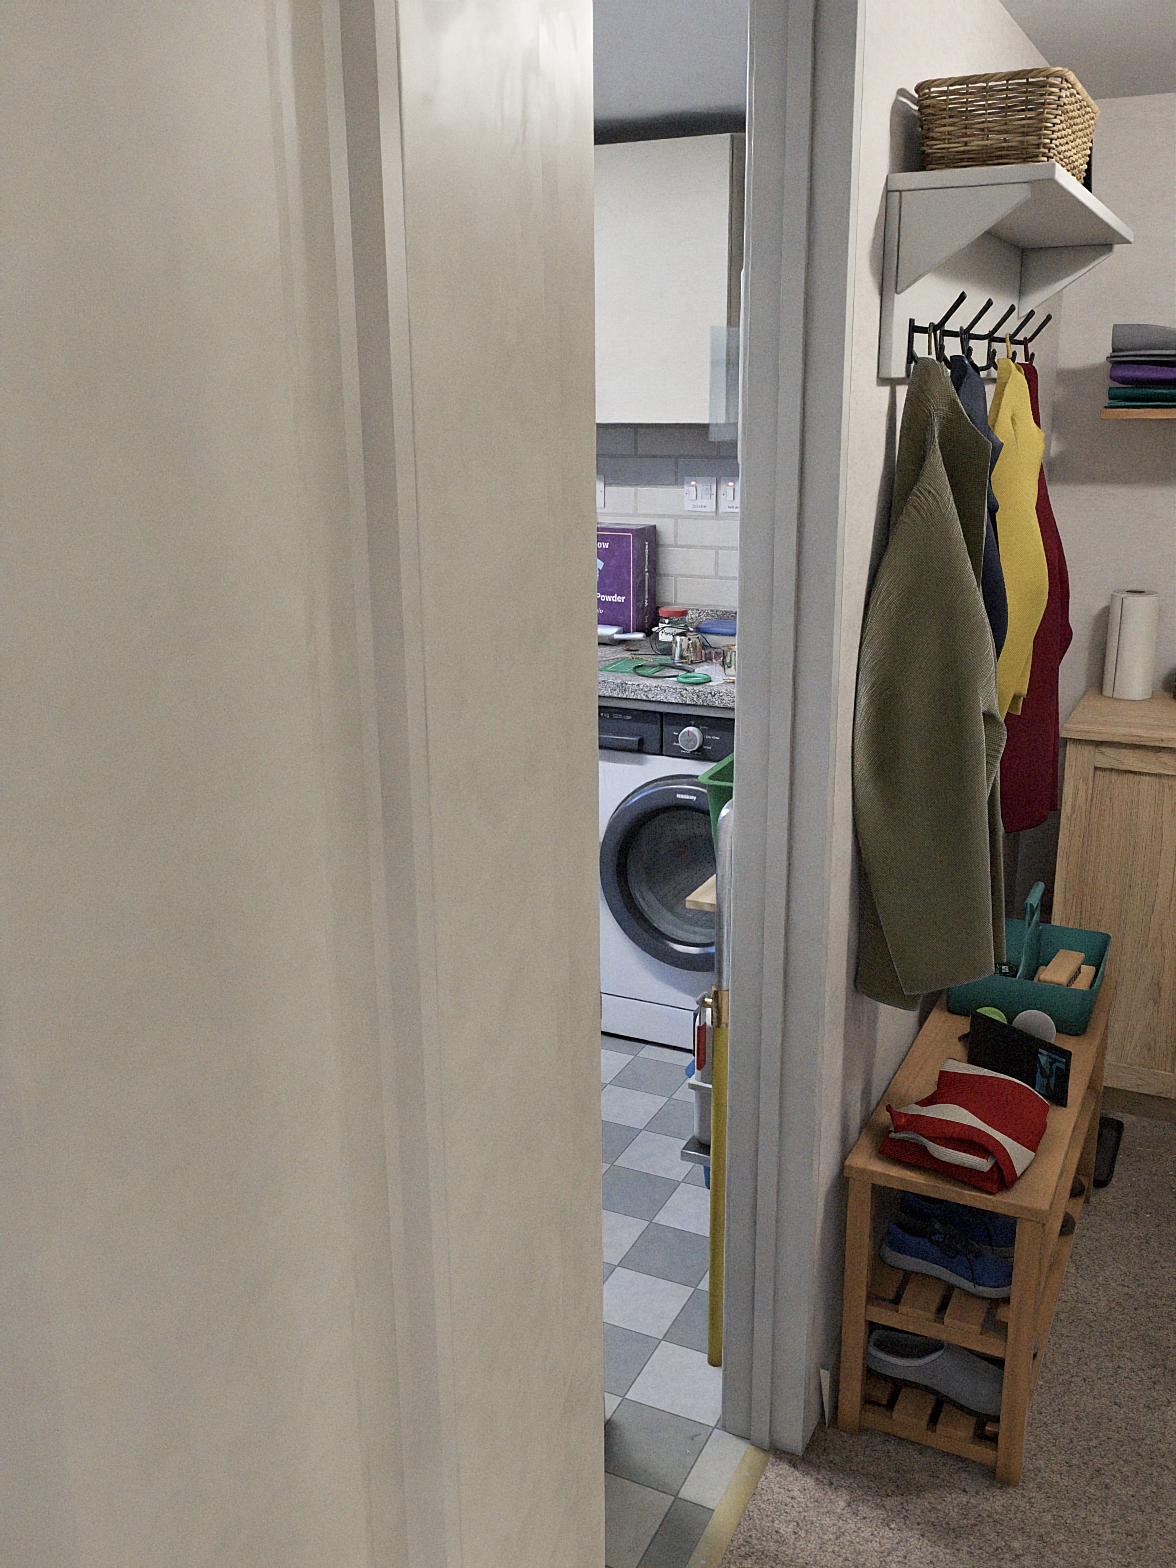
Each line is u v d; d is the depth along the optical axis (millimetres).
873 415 1772
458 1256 596
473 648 552
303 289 454
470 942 576
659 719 3097
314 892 482
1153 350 2737
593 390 729
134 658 389
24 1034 366
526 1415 683
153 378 385
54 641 361
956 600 1834
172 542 398
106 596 377
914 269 1718
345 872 513
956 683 1859
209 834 427
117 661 383
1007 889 3293
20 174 336
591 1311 869
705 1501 1977
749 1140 1959
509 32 528
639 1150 2886
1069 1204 2575
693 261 3063
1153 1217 2636
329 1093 504
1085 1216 2642
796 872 1824
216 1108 444
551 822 638
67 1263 390
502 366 550
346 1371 536
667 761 3120
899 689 1864
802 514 1700
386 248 475
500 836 591
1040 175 1628
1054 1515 1946
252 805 445
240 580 428
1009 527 2278
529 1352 678
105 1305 406
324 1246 512
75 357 358
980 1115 2008
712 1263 2198
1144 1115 2993
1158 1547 1891
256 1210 470
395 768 524
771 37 1577
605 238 3138
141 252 375
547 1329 696
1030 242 2353
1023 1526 1928
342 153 463
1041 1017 2272
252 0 406
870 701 1871
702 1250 2551
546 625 611
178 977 421
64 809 371
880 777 1900
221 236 404
